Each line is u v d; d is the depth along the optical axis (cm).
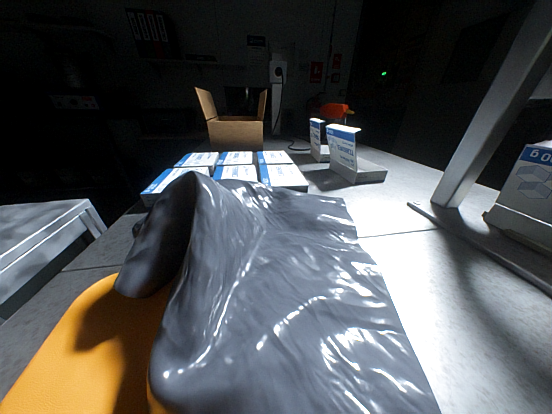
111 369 11.2
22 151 192.6
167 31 151.7
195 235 12.1
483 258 20.6
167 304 10.8
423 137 232.9
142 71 182.0
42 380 10.7
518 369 11.9
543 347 13.0
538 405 10.4
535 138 118.5
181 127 164.9
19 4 147.5
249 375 9.2
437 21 211.3
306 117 222.5
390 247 21.9
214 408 8.4
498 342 13.2
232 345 10.7
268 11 175.5
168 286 16.3
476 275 18.4
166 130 164.0
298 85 212.4
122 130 205.0
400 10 274.4
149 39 151.5
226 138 59.0
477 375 11.5
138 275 12.6
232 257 15.3
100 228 39.2
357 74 389.0
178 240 14.4
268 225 24.9
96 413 9.6
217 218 13.3
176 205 14.7
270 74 81.4
